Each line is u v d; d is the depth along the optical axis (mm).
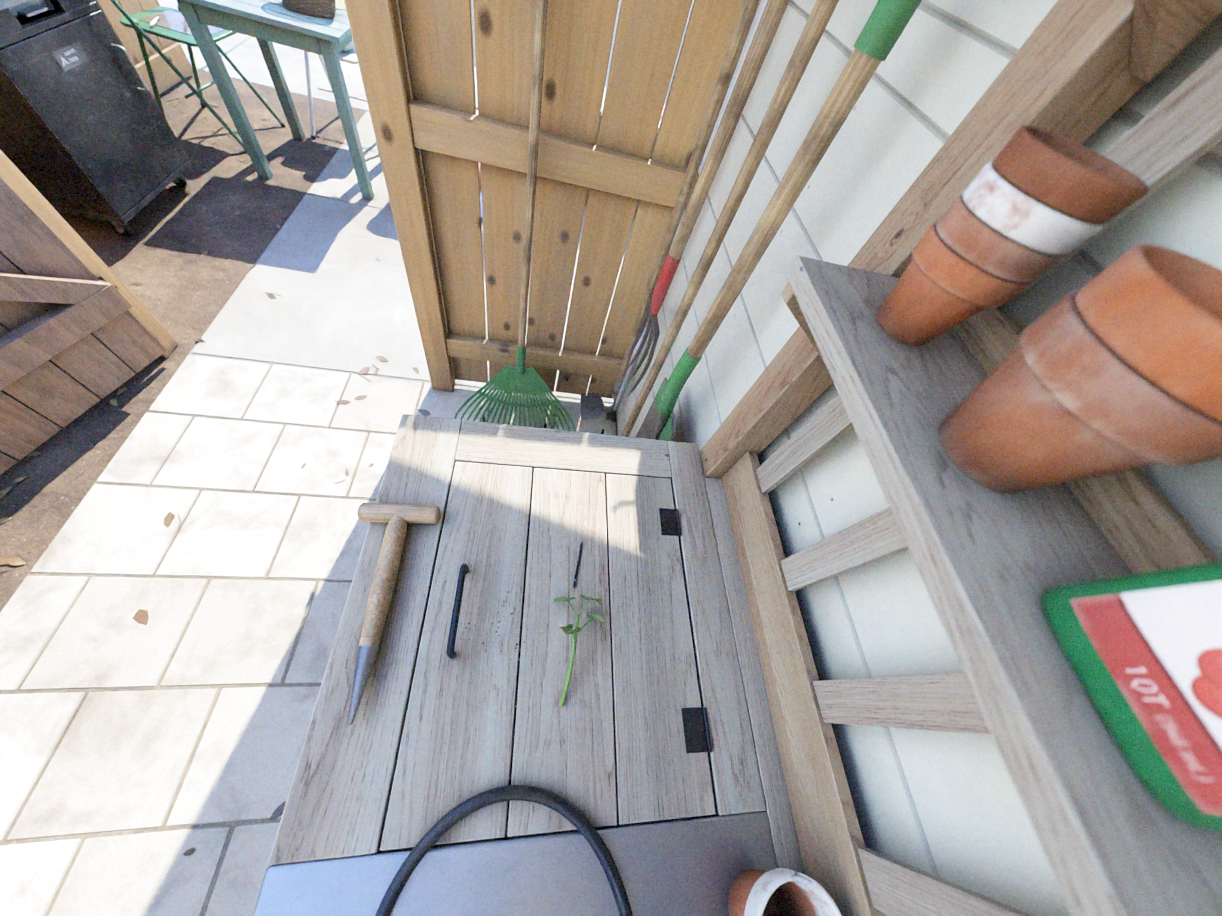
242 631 1171
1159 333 167
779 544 589
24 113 1411
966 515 239
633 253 1297
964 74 417
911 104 479
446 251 1271
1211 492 246
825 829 448
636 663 552
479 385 1837
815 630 553
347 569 1318
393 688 477
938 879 341
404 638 506
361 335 1836
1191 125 238
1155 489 245
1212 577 162
